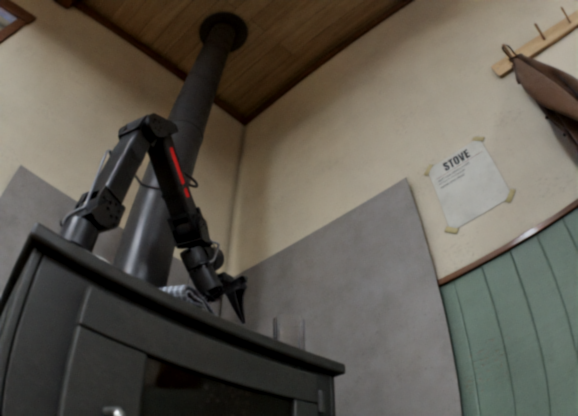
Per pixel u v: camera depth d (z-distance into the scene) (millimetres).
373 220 1254
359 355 998
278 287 1421
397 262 1088
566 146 838
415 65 1595
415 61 1611
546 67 833
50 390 337
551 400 540
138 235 950
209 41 1918
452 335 858
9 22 1459
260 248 1712
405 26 1847
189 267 839
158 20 2134
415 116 1420
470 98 1237
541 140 921
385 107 1597
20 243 1072
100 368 385
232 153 2382
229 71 2433
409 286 1010
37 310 385
